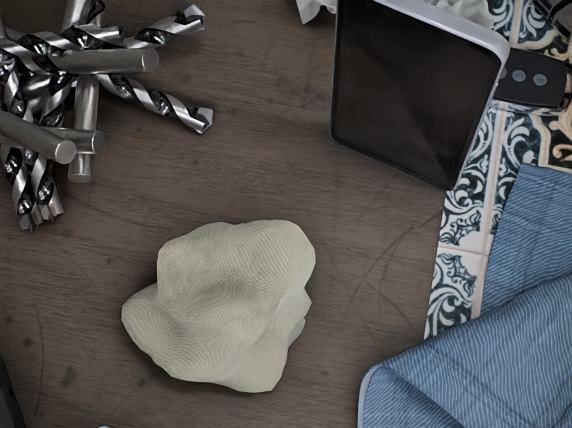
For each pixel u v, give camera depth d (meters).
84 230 0.605
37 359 0.581
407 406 0.567
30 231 0.598
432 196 0.609
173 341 0.548
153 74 0.636
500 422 0.551
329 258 0.598
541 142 0.618
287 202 0.609
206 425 0.569
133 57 0.543
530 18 0.644
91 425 0.569
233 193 0.611
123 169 0.616
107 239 0.603
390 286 0.592
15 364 0.580
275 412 0.571
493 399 0.553
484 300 0.585
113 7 0.651
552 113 0.617
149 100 0.614
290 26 0.645
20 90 0.600
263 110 0.628
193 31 0.605
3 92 0.598
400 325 0.585
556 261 0.592
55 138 0.537
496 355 0.555
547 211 0.602
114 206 0.609
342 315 0.587
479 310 0.586
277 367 0.555
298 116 0.626
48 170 0.606
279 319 0.554
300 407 0.571
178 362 0.540
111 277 0.596
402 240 0.601
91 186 0.613
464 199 0.607
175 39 0.643
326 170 0.615
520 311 0.565
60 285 0.594
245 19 0.647
